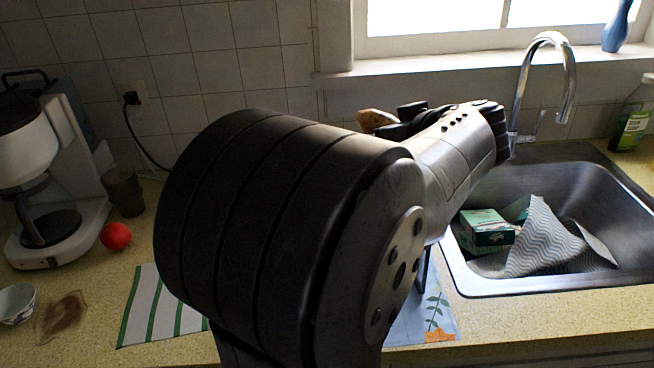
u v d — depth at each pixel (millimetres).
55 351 693
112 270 845
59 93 845
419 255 175
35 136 745
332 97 1044
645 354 784
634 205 937
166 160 1144
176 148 1123
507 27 1042
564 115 813
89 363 671
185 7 911
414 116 551
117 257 876
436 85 1036
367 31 1033
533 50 910
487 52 1063
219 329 175
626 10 956
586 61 979
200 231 141
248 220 133
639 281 734
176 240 148
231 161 146
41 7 896
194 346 688
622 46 1052
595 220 1071
